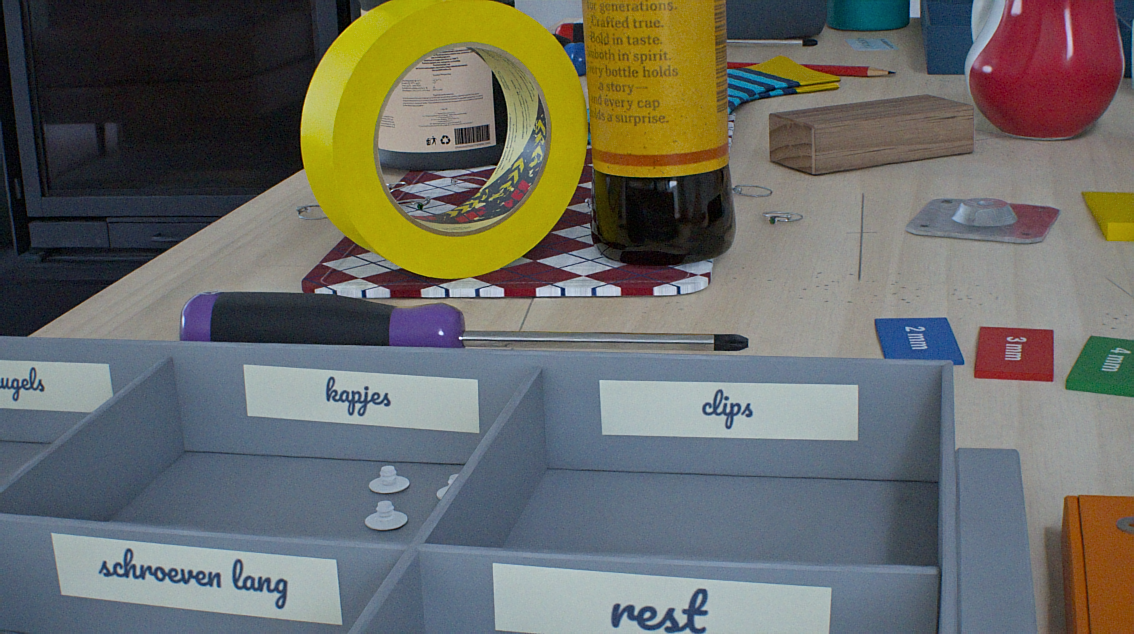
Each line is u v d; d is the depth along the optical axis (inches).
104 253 114.66
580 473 19.11
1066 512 16.29
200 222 118.99
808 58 48.92
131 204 111.46
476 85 34.69
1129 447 19.11
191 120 124.12
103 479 18.21
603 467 19.10
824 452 18.43
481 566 14.30
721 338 22.19
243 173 109.39
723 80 26.52
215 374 19.89
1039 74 34.76
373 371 19.38
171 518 18.40
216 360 19.82
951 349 22.68
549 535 17.53
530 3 118.62
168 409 19.84
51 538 15.29
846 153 33.74
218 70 122.27
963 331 23.65
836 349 23.19
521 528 17.74
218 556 14.88
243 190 109.33
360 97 25.32
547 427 19.10
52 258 114.05
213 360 19.83
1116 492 17.90
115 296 27.77
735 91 42.15
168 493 19.10
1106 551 15.32
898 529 17.15
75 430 17.60
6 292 113.43
